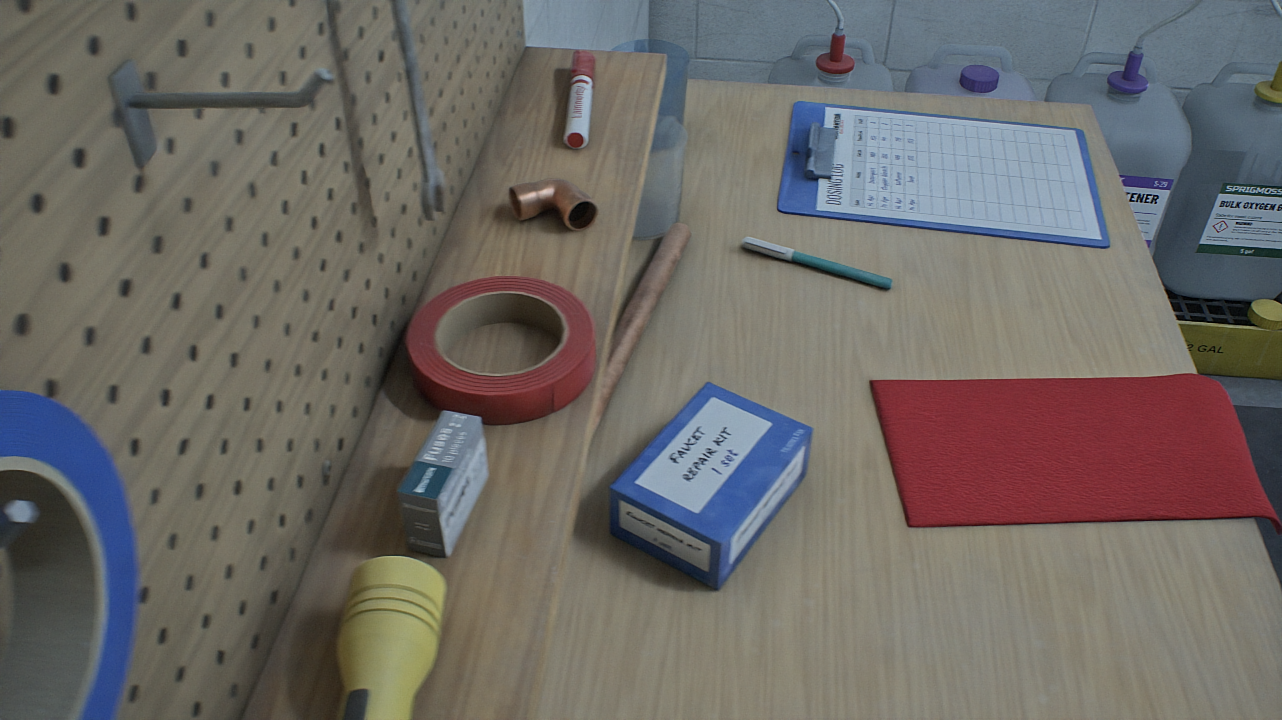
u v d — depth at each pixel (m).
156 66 0.387
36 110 0.323
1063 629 0.742
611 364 0.907
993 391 0.915
